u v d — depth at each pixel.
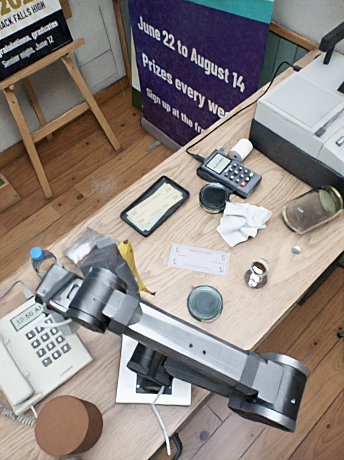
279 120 0.958
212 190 1.006
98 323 0.447
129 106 2.568
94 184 2.238
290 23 1.401
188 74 1.756
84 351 0.809
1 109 2.098
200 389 0.784
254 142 1.086
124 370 0.797
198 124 1.962
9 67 1.620
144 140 2.401
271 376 0.457
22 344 0.804
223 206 0.984
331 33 0.952
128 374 0.793
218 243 0.957
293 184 1.040
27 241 2.060
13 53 1.599
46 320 0.820
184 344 0.455
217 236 0.968
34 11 1.565
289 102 0.956
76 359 0.802
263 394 0.447
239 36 1.380
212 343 0.461
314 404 1.584
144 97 2.218
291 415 0.447
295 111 0.938
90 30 2.176
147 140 2.399
